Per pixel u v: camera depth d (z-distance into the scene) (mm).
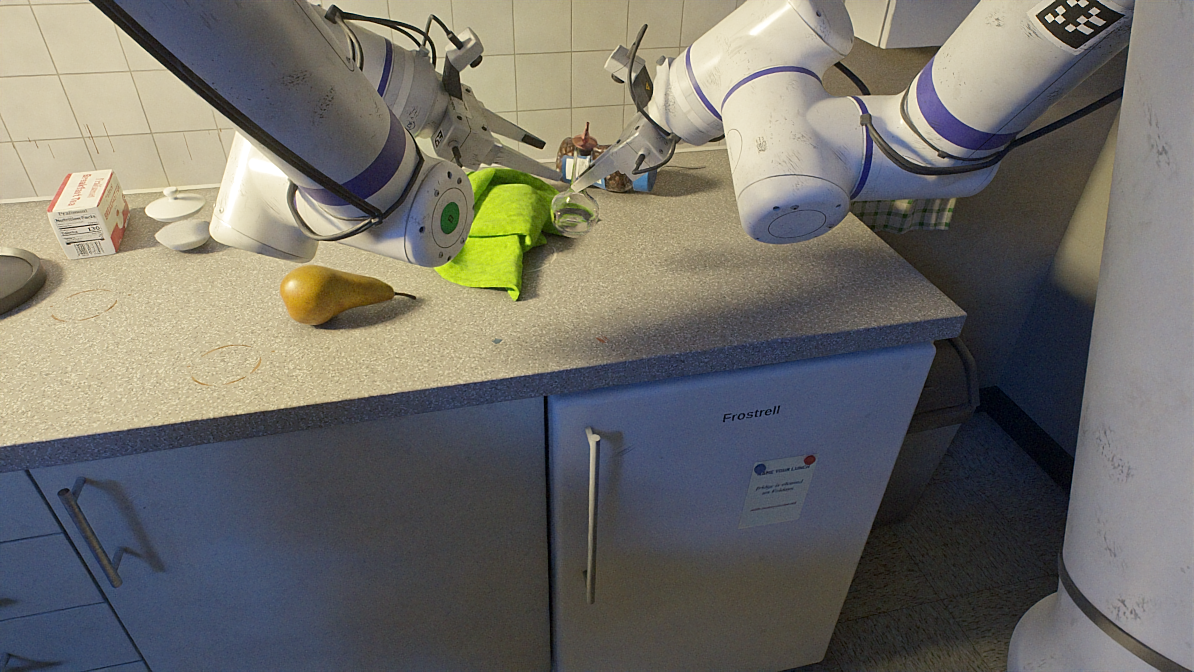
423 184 621
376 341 902
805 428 1036
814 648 1423
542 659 1287
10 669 987
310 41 474
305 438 884
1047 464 1954
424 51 752
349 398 817
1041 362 1938
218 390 821
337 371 853
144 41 373
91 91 1126
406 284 1011
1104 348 244
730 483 1066
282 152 480
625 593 1162
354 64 534
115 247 1060
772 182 638
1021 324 1980
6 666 982
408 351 887
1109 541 240
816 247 1123
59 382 827
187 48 424
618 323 945
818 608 1337
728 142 702
